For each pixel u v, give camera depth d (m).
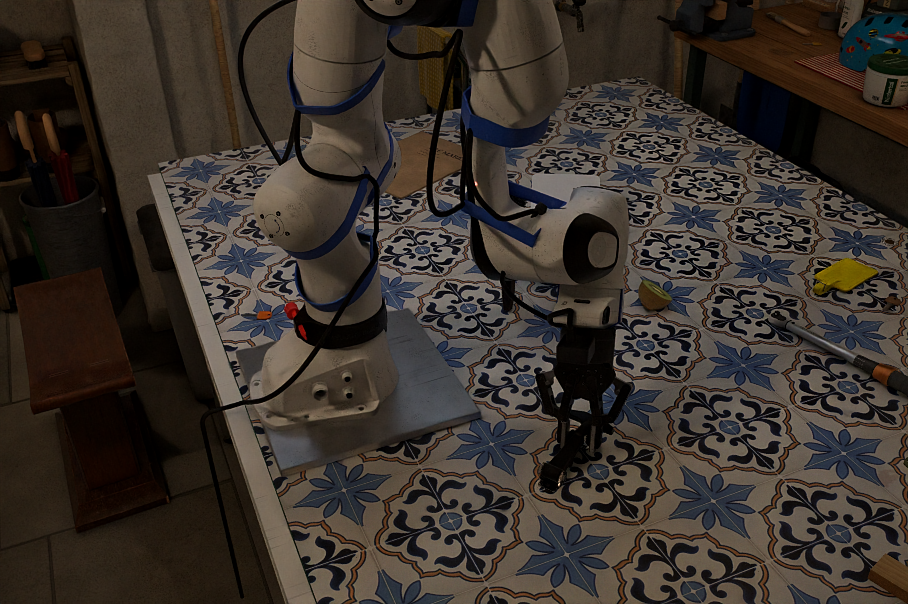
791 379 1.382
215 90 2.713
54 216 2.745
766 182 1.938
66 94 3.121
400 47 2.884
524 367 1.421
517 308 1.558
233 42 2.662
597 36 3.160
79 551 2.205
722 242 1.731
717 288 1.597
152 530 2.256
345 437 1.273
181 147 2.761
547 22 0.972
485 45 0.974
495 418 1.321
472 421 1.317
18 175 2.903
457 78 2.827
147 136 2.641
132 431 2.494
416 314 1.549
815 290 1.568
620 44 3.210
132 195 2.711
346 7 1.000
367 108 1.089
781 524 1.142
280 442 1.268
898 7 2.529
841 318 1.514
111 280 2.982
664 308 1.549
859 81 2.293
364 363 1.284
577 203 1.157
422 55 1.019
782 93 3.148
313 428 1.291
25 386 2.746
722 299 1.568
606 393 1.364
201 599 2.080
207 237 1.788
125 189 2.693
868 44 2.305
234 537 2.232
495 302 1.575
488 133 1.050
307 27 1.024
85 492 2.304
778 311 1.498
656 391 1.365
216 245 1.761
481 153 1.096
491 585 1.073
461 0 0.937
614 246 1.153
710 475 1.216
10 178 2.878
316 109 1.064
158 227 2.525
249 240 1.774
